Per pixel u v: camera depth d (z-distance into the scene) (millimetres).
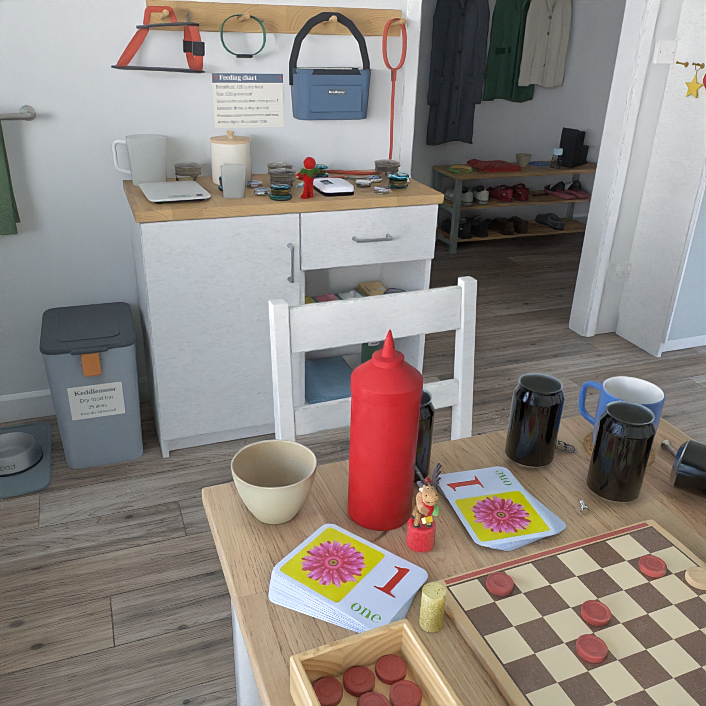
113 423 2120
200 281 2003
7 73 1983
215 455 2244
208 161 2282
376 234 2141
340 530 802
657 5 2615
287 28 2183
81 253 2259
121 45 2056
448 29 3933
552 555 774
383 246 2167
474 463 950
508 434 946
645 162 2918
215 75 2179
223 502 857
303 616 698
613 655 653
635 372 2881
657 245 2935
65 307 2236
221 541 794
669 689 622
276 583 728
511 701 609
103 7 2000
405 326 1240
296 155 2378
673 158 2798
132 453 2190
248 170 2172
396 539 806
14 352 2314
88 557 1809
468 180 4470
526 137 4491
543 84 4271
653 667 642
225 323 2085
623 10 4363
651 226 2953
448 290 1253
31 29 1960
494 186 4557
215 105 2216
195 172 2154
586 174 4777
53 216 2183
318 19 2138
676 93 2743
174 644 1569
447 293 1254
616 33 4412
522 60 4154
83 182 2173
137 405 2137
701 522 851
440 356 2960
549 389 948
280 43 2211
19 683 1466
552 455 938
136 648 1556
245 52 2185
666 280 2913
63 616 1631
